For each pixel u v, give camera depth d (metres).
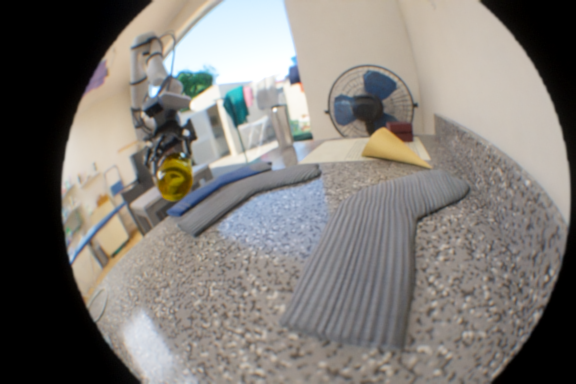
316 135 1.197
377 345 0.081
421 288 0.114
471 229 0.145
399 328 0.086
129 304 0.116
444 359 0.060
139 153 1.067
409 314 0.099
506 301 0.066
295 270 0.161
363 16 0.667
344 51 0.840
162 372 0.055
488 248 0.117
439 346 0.070
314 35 0.833
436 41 0.288
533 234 0.063
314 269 0.146
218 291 0.147
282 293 0.140
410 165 0.312
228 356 0.088
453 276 0.112
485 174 0.168
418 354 0.071
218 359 0.084
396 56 0.749
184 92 7.335
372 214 0.192
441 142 0.409
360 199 0.224
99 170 1.592
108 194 1.845
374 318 0.095
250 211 0.277
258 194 0.328
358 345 0.089
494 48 0.081
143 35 0.210
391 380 0.062
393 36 0.684
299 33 0.849
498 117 0.140
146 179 1.159
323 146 0.546
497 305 0.069
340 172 0.342
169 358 0.073
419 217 0.181
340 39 0.803
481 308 0.076
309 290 0.127
